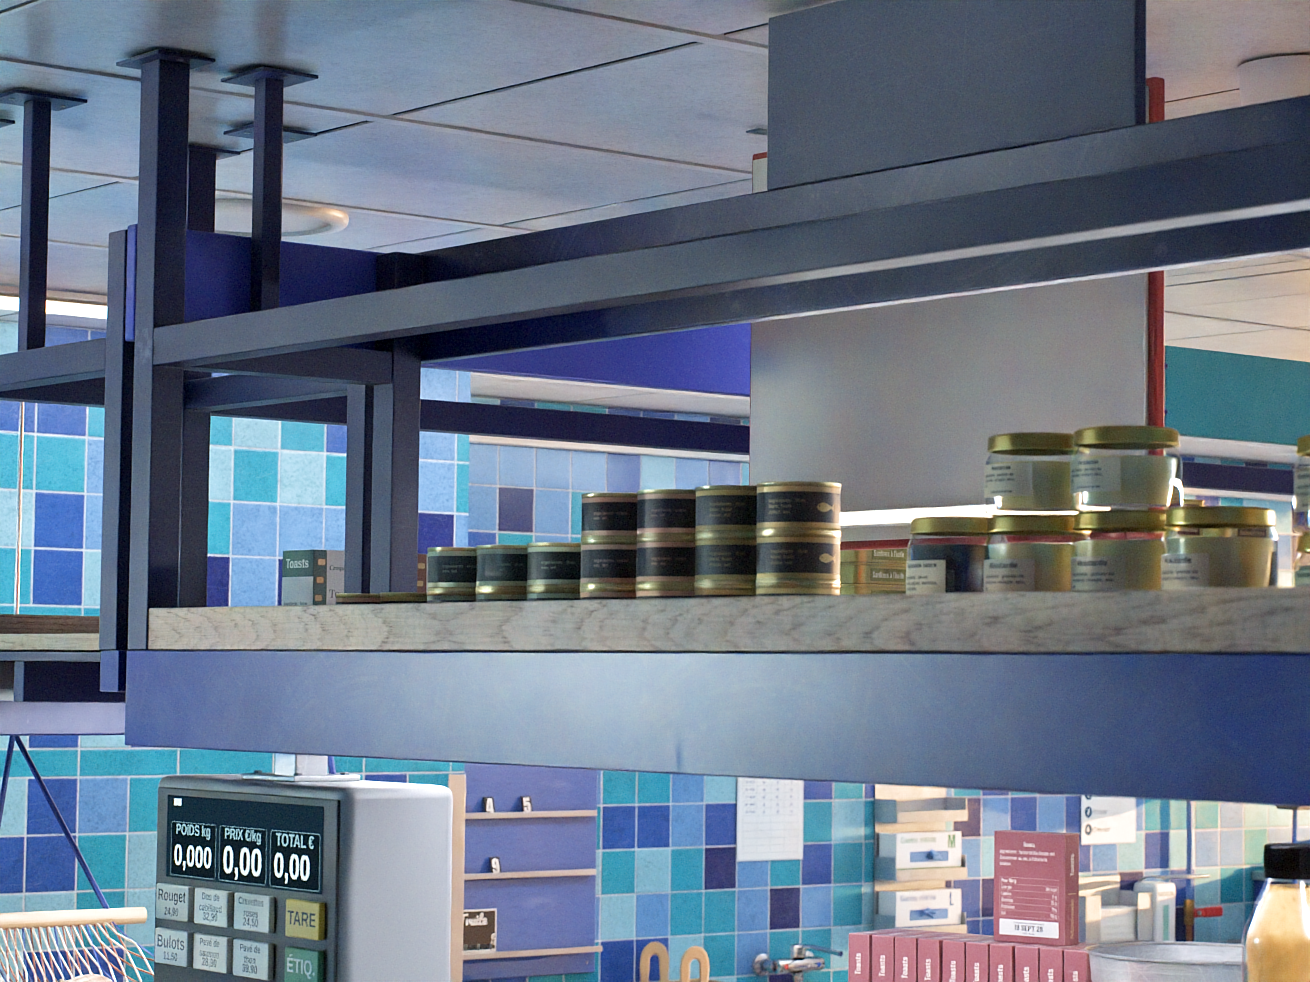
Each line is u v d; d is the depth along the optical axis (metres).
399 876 2.925
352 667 2.831
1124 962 2.749
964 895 8.010
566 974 7.161
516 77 3.288
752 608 2.393
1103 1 2.606
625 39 3.082
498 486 7.092
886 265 2.323
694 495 2.853
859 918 7.767
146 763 5.803
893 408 3.438
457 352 3.320
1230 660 2.010
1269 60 3.120
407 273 3.365
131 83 3.335
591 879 7.200
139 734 3.135
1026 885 2.990
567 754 2.567
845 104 2.857
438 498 6.263
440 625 2.726
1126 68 2.581
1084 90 2.618
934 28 2.768
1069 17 2.636
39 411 5.689
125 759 5.774
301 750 2.892
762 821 7.563
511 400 7.127
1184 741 2.037
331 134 3.653
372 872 2.905
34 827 5.647
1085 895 8.298
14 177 3.998
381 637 2.799
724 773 2.406
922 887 7.907
